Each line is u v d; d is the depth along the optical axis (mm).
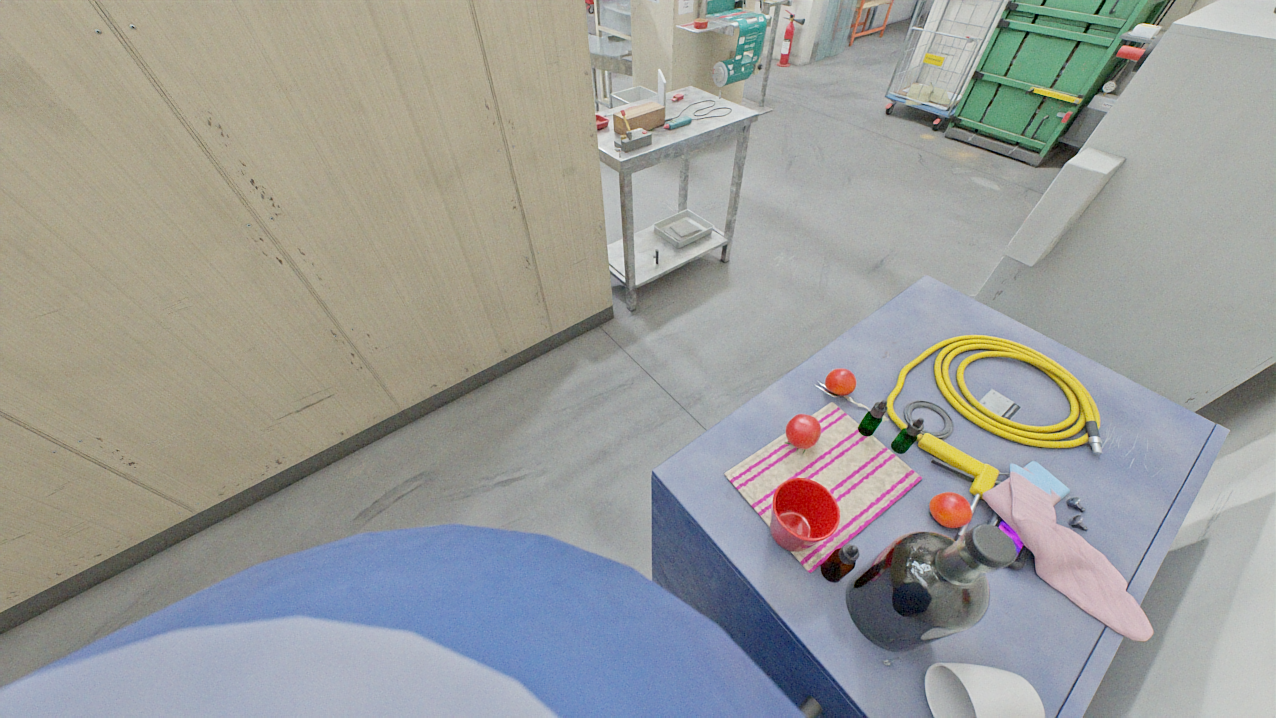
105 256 1150
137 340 1295
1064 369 921
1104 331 1209
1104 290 1168
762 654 794
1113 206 1079
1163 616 809
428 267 1707
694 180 3673
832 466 787
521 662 147
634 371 2327
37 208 1034
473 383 2220
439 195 1572
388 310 1712
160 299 1271
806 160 3898
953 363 949
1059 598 651
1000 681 527
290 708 130
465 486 1910
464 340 2022
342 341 1674
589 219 2046
